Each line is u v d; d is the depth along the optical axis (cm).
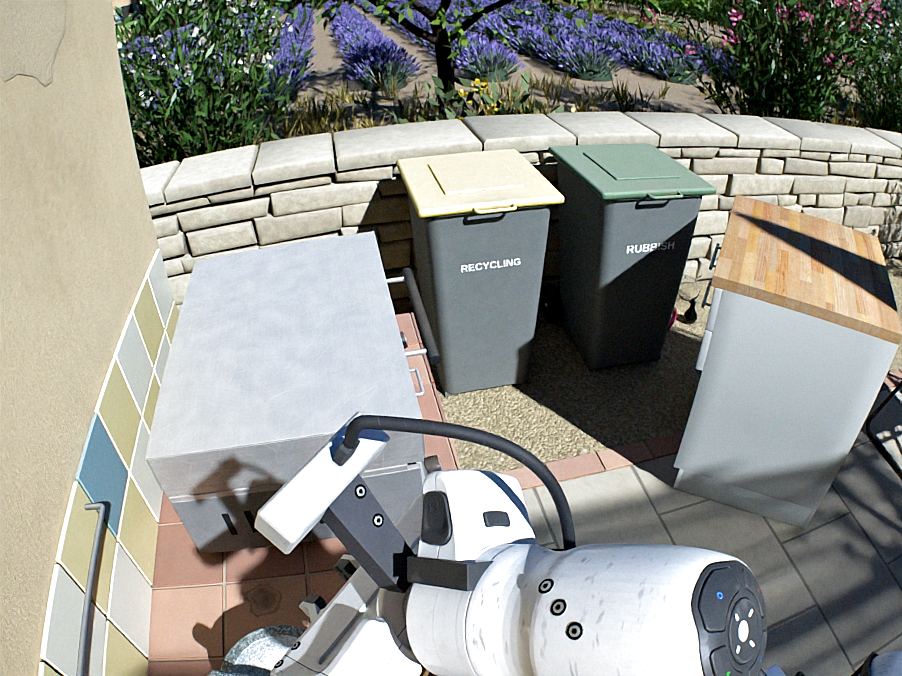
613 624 22.6
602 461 232.6
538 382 273.6
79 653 55.4
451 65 587.2
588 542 202.4
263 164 250.4
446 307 234.7
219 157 267.4
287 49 982.6
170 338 136.1
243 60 383.3
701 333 300.0
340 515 31.7
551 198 210.5
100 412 88.2
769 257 174.9
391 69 783.5
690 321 303.6
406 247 288.4
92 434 83.4
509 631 26.4
